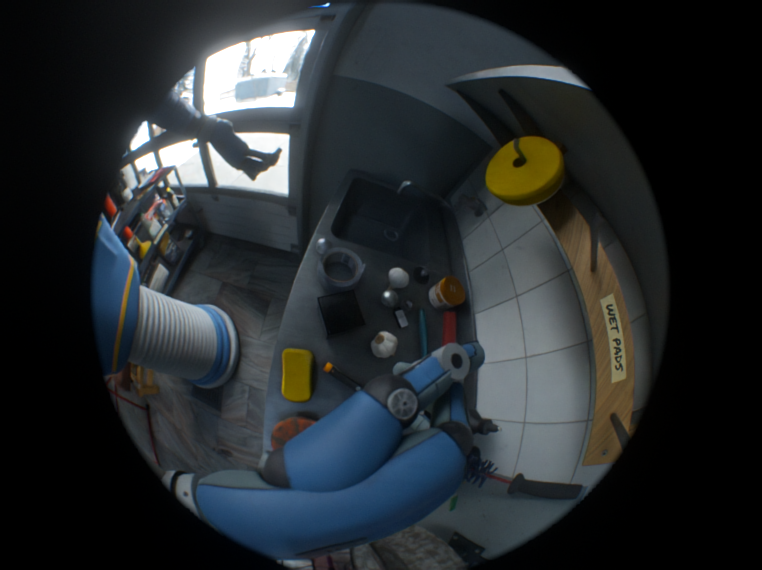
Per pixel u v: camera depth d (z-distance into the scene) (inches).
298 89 10.84
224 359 26.84
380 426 2.51
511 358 11.82
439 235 26.27
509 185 5.87
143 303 7.10
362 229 32.07
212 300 35.22
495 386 12.29
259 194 29.56
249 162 11.82
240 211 33.59
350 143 22.35
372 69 9.77
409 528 5.04
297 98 12.31
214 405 24.34
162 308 11.35
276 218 37.06
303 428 9.35
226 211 32.74
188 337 16.73
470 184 22.70
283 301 44.92
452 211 21.19
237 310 38.09
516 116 4.83
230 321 33.60
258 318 40.10
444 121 16.75
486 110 10.16
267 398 10.01
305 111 13.79
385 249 32.09
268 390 10.34
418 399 3.28
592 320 2.95
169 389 16.88
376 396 3.12
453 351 4.41
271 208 33.87
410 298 18.95
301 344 12.99
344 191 22.42
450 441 2.39
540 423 6.44
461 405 3.82
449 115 15.55
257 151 11.23
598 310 2.74
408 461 2.02
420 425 5.93
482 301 17.37
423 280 20.22
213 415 22.72
